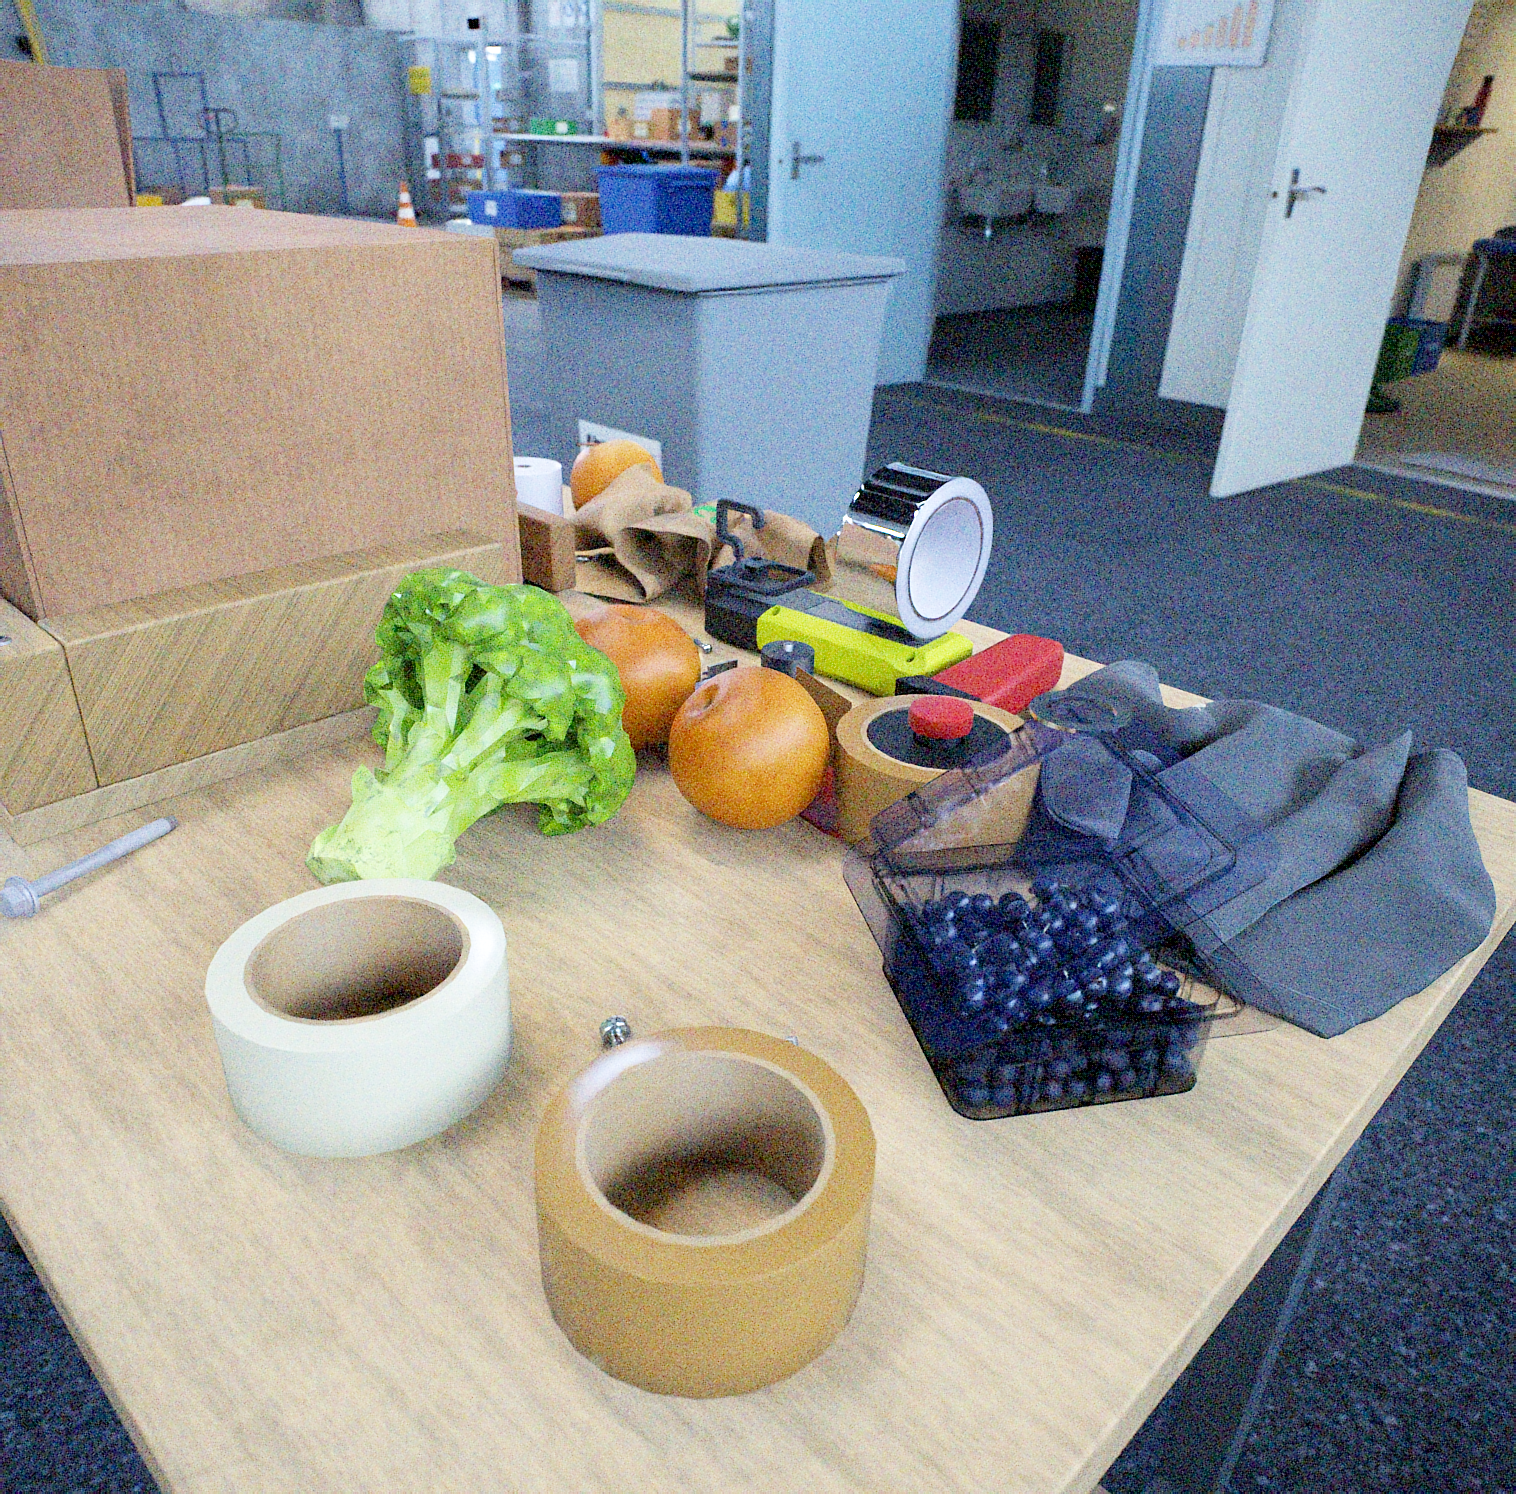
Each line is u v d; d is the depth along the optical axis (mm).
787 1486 332
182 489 649
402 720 589
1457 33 4098
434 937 491
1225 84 4694
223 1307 376
